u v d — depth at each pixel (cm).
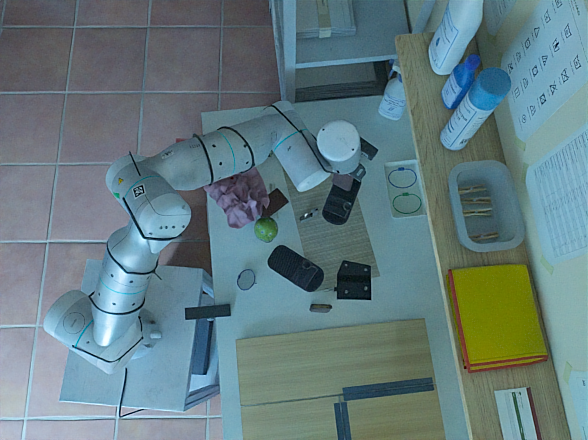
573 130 86.4
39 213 249.8
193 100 266.8
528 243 106.2
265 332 151.1
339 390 145.7
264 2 283.2
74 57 273.1
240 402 144.6
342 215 159.8
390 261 157.1
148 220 90.2
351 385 146.0
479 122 99.7
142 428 224.0
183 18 280.1
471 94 93.9
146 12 281.0
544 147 96.1
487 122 114.8
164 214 90.5
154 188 92.7
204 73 271.1
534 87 97.1
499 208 109.4
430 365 147.7
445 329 151.7
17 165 256.6
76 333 109.5
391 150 167.0
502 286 102.8
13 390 227.9
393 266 156.7
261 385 145.9
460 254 106.7
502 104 111.3
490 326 100.6
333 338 149.5
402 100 156.4
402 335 149.9
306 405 144.5
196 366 207.0
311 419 143.5
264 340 149.2
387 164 164.5
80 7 281.5
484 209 109.3
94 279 155.1
